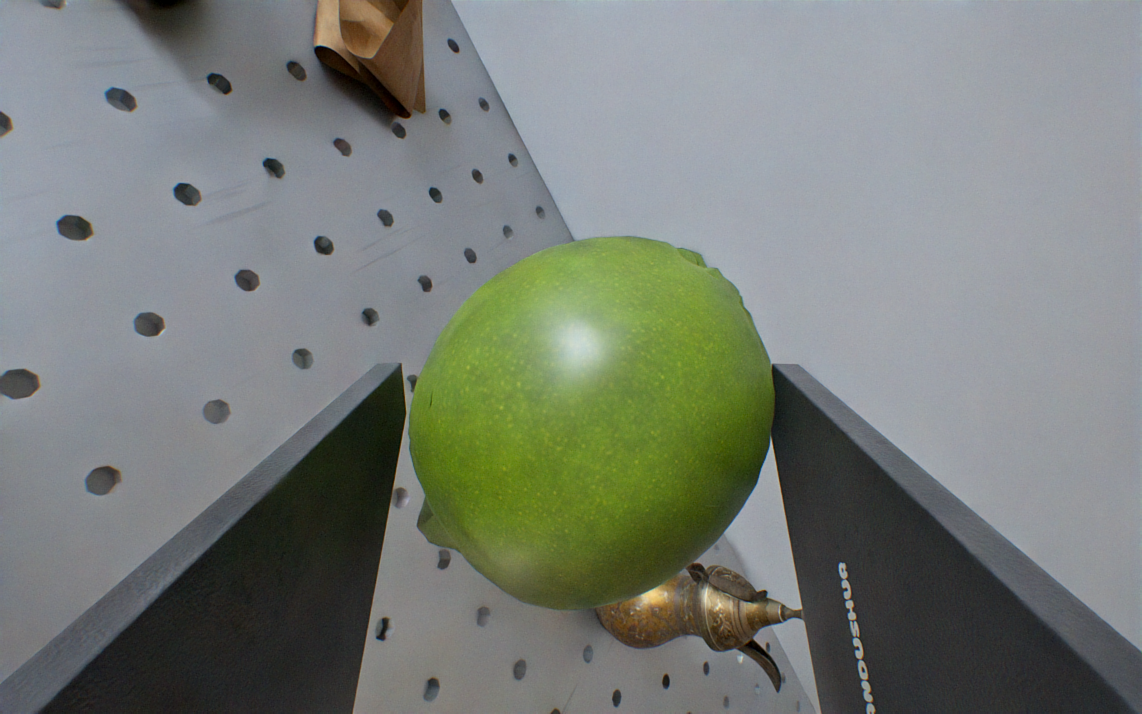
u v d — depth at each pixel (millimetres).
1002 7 324
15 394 240
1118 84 317
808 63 382
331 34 363
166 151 292
